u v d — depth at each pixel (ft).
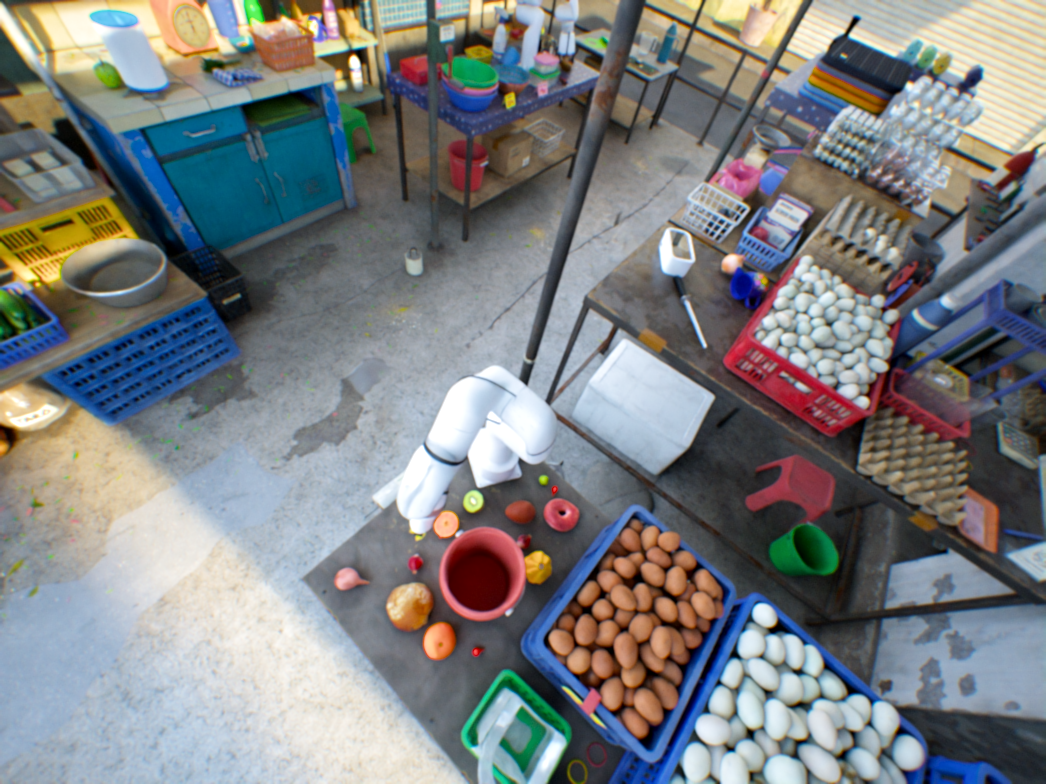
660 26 21.247
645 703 2.445
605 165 12.503
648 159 13.239
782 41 6.399
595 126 2.936
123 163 6.160
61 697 4.317
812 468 6.732
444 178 9.204
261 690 4.649
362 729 4.635
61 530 5.087
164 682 4.532
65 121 7.703
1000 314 3.923
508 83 7.842
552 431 2.511
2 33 6.612
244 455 5.969
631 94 15.832
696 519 6.251
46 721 4.207
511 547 2.924
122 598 4.843
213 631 4.846
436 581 3.241
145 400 6.012
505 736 2.803
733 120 16.391
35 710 4.232
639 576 3.167
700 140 14.479
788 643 2.817
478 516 3.574
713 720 2.457
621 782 2.733
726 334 4.866
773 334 4.259
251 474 5.849
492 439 3.250
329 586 3.086
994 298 4.105
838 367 4.118
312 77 6.950
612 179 12.138
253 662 4.765
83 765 4.098
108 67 5.505
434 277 8.616
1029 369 8.092
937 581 5.125
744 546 6.704
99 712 4.315
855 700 2.750
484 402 2.278
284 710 4.596
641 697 2.471
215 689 4.580
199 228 7.044
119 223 5.635
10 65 6.852
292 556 5.410
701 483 7.183
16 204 4.946
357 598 3.079
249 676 4.693
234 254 7.866
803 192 5.740
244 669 4.717
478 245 9.424
